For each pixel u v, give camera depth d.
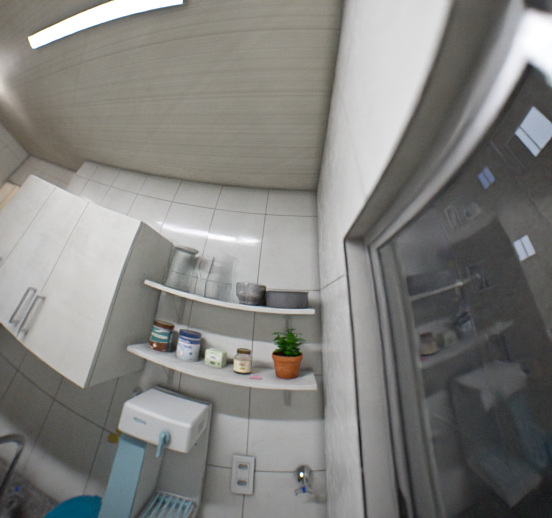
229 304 0.498
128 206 0.875
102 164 1.059
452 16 0.120
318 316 0.617
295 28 0.573
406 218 0.258
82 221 0.474
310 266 0.806
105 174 1.001
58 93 0.625
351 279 0.341
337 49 0.616
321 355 0.473
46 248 0.306
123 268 0.415
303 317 0.610
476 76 0.142
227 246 0.838
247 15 0.538
